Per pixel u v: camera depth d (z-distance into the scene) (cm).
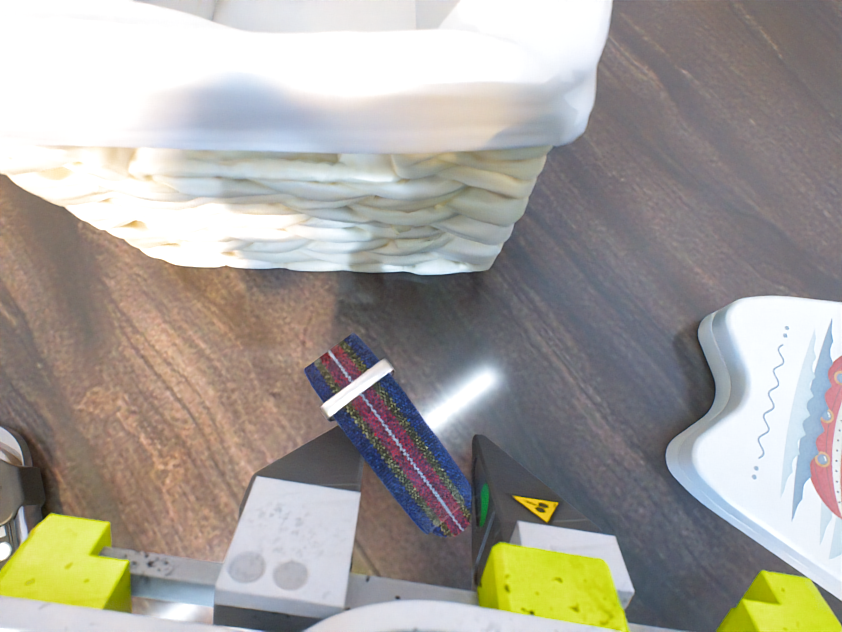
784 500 19.2
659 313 23.5
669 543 21.1
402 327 23.2
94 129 11.7
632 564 20.9
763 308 21.0
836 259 24.2
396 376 22.7
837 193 25.0
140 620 9.7
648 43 27.0
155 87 10.2
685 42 27.1
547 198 24.8
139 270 23.8
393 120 11.1
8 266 23.8
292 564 10.7
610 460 21.9
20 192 24.7
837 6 27.7
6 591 10.4
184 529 21.1
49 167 14.9
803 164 25.4
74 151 13.8
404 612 9.3
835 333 20.8
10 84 10.3
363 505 21.4
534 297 23.6
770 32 27.3
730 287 23.8
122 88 10.2
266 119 11.1
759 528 19.4
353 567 20.8
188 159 15.3
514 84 9.9
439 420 22.3
